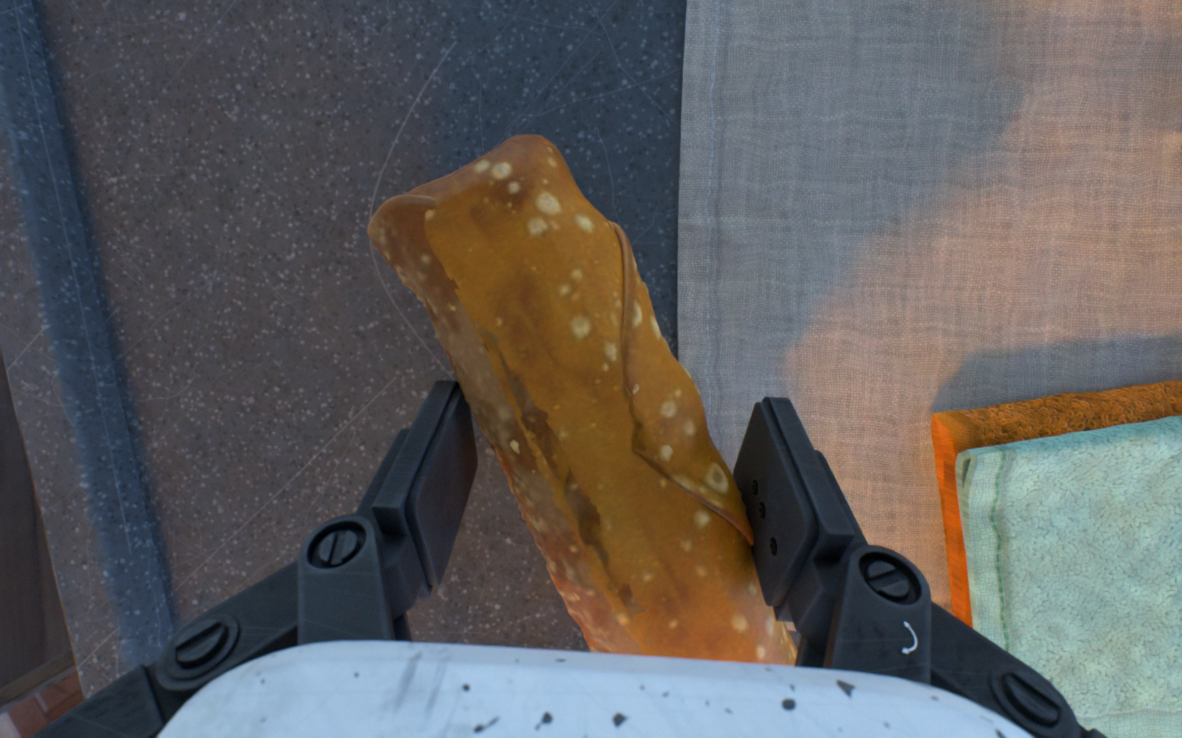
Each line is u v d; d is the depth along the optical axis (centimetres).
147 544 15.6
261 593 7.7
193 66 14.6
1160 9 12.8
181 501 15.6
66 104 15.0
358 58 14.3
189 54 14.6
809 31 13.4
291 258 14.8
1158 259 13.2
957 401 13.8
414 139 14.4
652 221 14.1
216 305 15.1
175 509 15.7
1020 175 13.3
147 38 14.7
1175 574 12.5
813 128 13.5
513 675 5.1
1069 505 12.5
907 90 13.3
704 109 13.7
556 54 13.9
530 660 5.3
